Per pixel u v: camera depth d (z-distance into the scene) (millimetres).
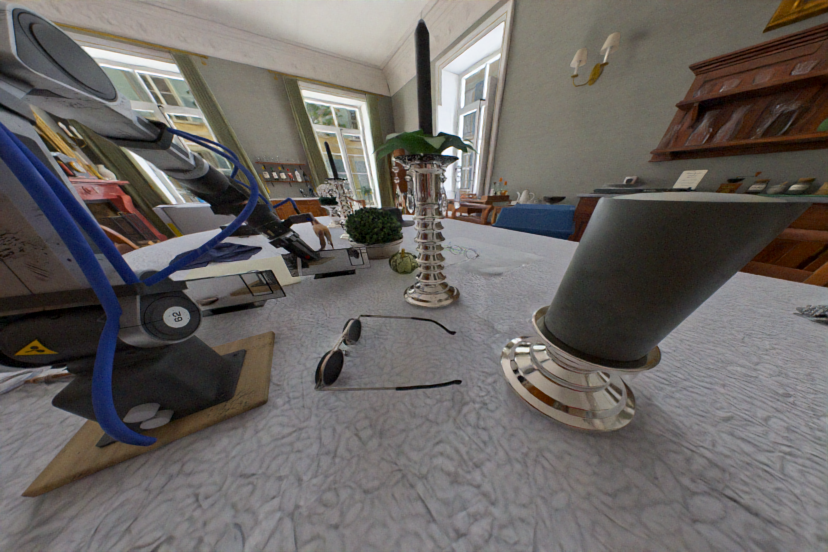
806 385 238
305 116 3724
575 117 1977
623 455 177
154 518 144
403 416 208
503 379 248
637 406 216
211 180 325
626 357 162
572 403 198
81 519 144
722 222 96
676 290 120
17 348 141
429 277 389
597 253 140
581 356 171
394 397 227
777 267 527
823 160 1154
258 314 379
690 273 113
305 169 4238
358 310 390
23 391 236
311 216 447
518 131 2462
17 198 131
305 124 3796
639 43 1520
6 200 129
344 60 3586
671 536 136
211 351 232
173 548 132
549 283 495
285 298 434
